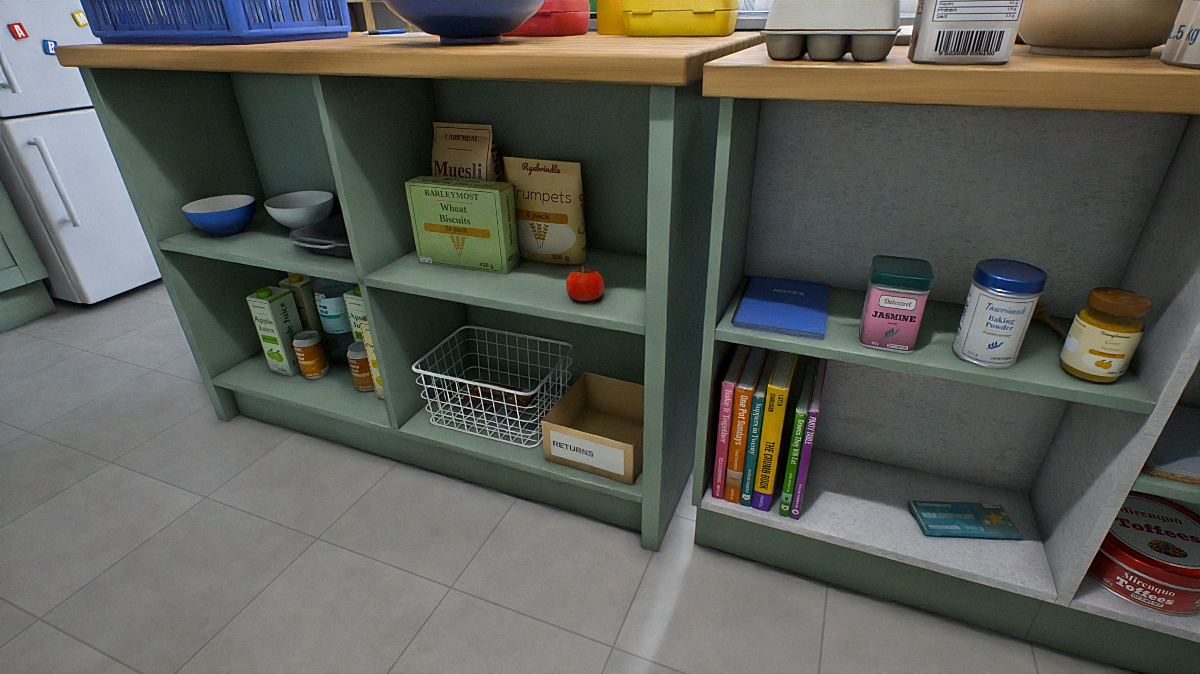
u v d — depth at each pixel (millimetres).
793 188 1012
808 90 714
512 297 1076
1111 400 761
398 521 1288
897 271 824
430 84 1250
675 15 1118
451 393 1468
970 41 659
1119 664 982
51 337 2045
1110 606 895
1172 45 632
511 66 839
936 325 929
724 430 1026
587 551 1210
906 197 953
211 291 1504
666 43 952
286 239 1366
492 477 1356
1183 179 774
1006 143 872
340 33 1309
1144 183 833
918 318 830
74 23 1991
